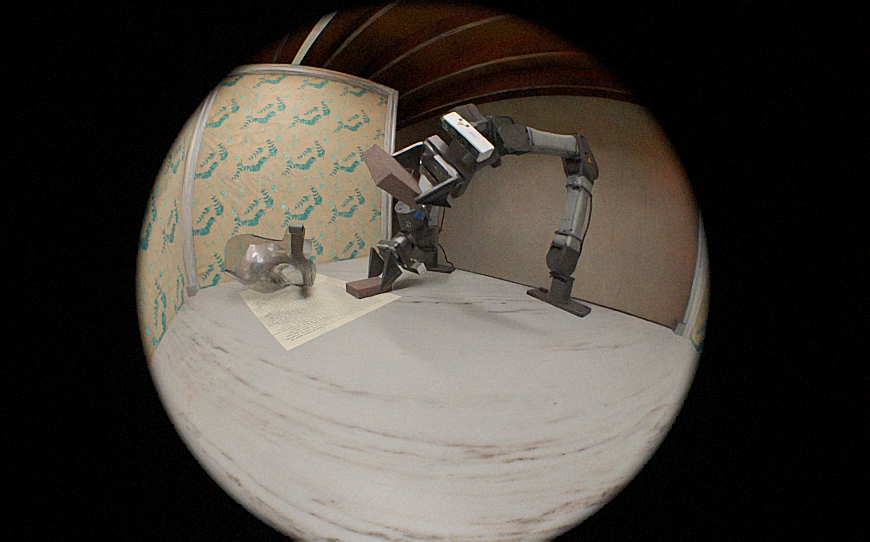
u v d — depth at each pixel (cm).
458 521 7.4
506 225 163.1
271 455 10.4
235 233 54.1
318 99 57.7
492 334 34.3
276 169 58.8
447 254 212.8
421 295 51.9
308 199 72.8
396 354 28.6
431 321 38.8
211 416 10.8
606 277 112.3
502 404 19.4
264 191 58.3
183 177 27.7
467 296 52.1
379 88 71.3
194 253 42.0
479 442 14.9
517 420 16.9
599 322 36.3
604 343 28.2
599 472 7.7
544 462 11.3
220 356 20.6
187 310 30.6
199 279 45.4
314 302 44.5
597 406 15.7
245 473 7.2
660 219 69.5
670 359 17.2
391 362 26.8
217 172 40.8
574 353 26.9
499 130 31.0
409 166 32.8
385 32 61.7
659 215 69.4
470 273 75.0
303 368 23.3
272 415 14.9
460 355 28.7
